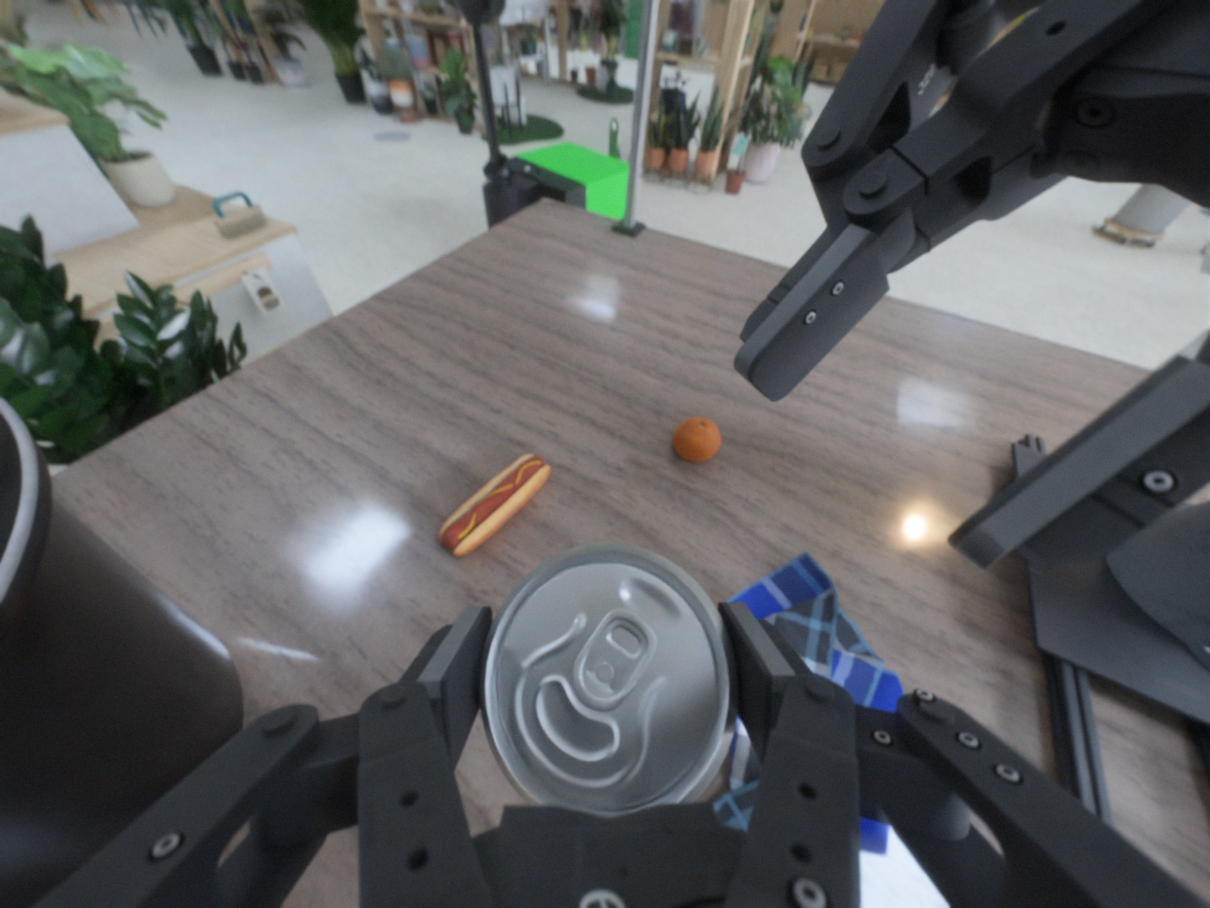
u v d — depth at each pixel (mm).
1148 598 424
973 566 479
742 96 3266
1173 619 411
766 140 3319
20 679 178
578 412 601
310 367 633
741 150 3068
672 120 3071
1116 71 71
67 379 793
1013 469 575
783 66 4070
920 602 449
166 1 4216
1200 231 3281
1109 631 412
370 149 3504
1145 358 2141
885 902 305
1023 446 566
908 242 98
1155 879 51
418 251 2460
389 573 439
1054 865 53
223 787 66
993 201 94
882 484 547
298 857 75
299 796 75
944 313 822
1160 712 393
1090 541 63
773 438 589
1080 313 2393
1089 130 78
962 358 731
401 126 3938
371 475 516
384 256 2403
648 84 788
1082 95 74
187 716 277
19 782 177
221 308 1505
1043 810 60
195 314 797
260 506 481
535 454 549
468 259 862
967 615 442
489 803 328
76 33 5844
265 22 4182
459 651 102
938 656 415
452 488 510
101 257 1387
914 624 433
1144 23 70
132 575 276
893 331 773
